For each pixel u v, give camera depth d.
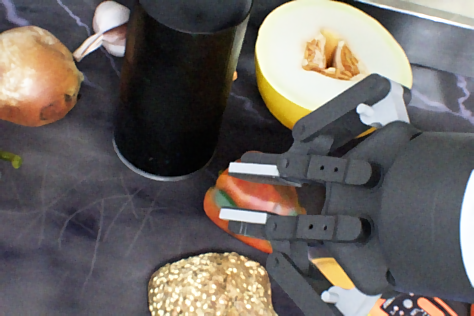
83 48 1.108
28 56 1.030
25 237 0.982
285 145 1.100
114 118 1.083
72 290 0.957
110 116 1.083
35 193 1.012
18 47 1.034
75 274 0.968
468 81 1.200
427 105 1.167
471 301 0.481
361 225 0.516
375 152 0.531
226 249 1.011
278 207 0.973
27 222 0.992
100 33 1.101
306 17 1.094
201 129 0.999
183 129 0.989
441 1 1.153
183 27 1.027
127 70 0.972
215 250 1.008
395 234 0.482
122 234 1.001
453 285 0.474
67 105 1.056
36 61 1.031
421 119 1.154
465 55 1.179
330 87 1.041
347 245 0.530
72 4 1.167
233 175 0.600
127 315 0.952
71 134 1.061
